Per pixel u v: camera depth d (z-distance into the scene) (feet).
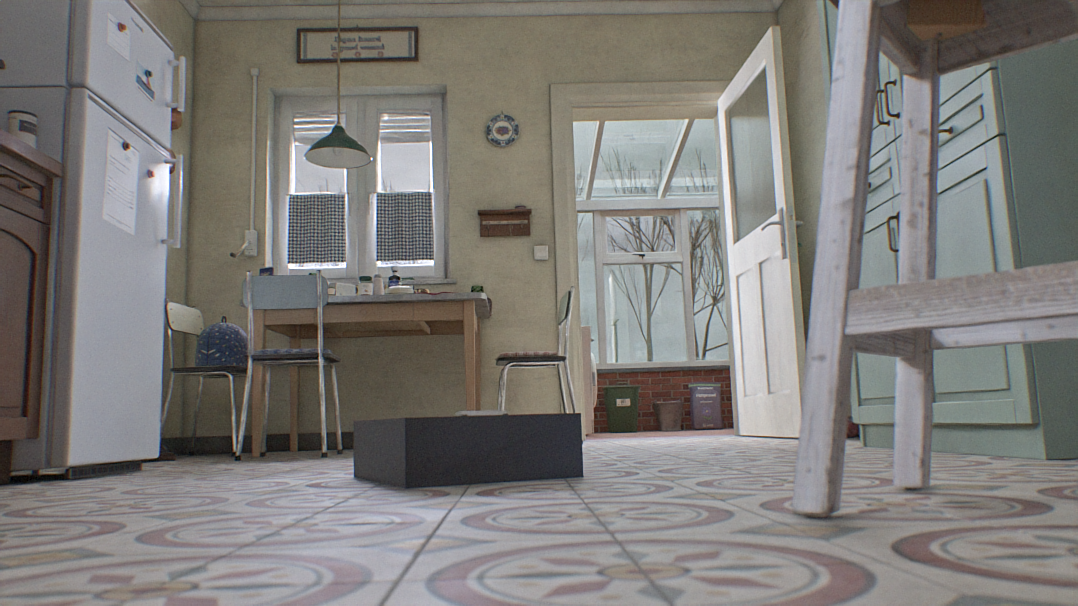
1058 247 6.275
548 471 5.692
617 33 16.562
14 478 8.254
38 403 7.342
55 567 2.540
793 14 15.772
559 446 5.756
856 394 9.189
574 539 2.783
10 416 6.988
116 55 8.529
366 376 15.413
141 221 9.001
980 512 3.153
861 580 1.957
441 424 5.413
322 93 16.517
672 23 16.628
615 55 16.492
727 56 16.559
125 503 4.827
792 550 2.417
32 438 7.407
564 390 15.428
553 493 4.577
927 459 4.066
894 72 8.079
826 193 3.291
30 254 7.343
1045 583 1.861
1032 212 6.310
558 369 14.635
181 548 2.869
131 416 8.642
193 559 2.611
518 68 16.392
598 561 2.336
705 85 16.396
